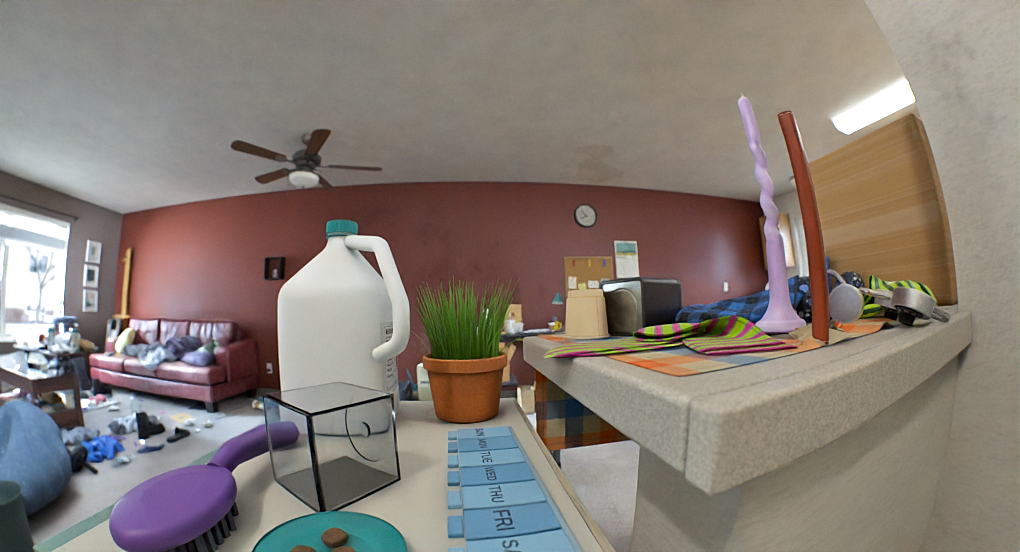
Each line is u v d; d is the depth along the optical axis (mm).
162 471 1207
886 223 368
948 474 150
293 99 1911
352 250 408
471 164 3316
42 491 427
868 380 117
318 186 3539
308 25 1306
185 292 3235
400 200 3664
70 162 1586
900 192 329
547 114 2415
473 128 2607
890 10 187
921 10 140
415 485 238
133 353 2440
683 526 162
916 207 300
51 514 444
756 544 121
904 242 332
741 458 103
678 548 161
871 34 937
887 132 332
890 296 220
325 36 1414
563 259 3809
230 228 3389
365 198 3621
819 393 110
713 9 1215
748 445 104
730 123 2306
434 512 200
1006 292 111
